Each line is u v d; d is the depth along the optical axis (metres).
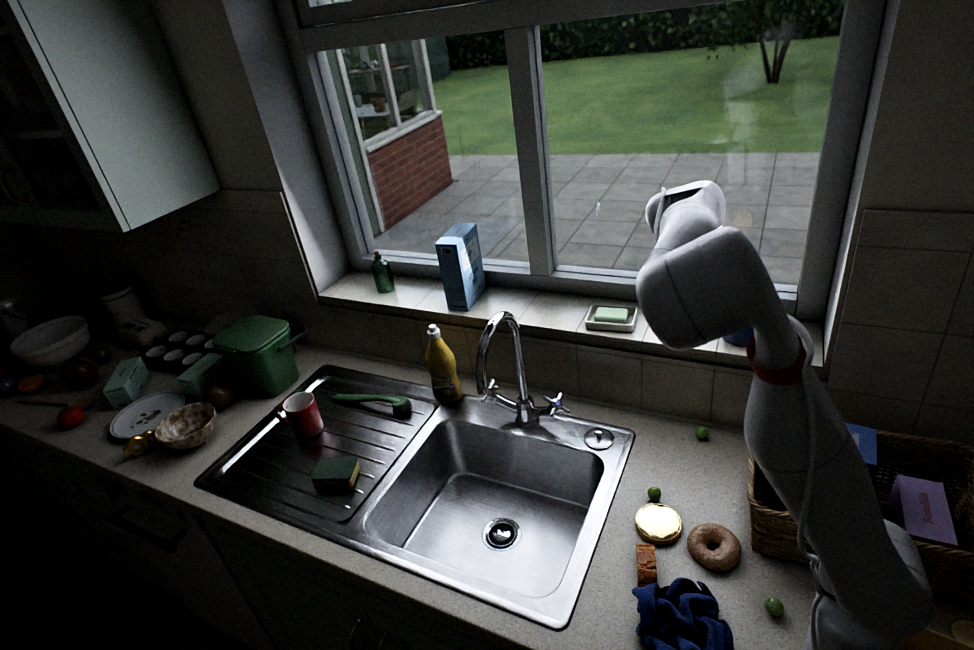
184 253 1.866
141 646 1.987
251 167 1.520
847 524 0.555
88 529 2.061
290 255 1.622
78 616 2.129
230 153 1.529
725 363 1.175
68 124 1.261
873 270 0.947
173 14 1.366
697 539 0.998
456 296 1.437
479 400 1.450
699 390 1.228
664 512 1.069
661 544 1.025
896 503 0.966
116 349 1.985
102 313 2.267
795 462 0.534
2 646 2.067
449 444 1.433
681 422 1.283
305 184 1.571
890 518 0.991
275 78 1.437
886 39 0.845
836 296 1.034
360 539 1.132
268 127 1.436
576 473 1.292
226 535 1.391
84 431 1.591
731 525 1.040
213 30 1.336
